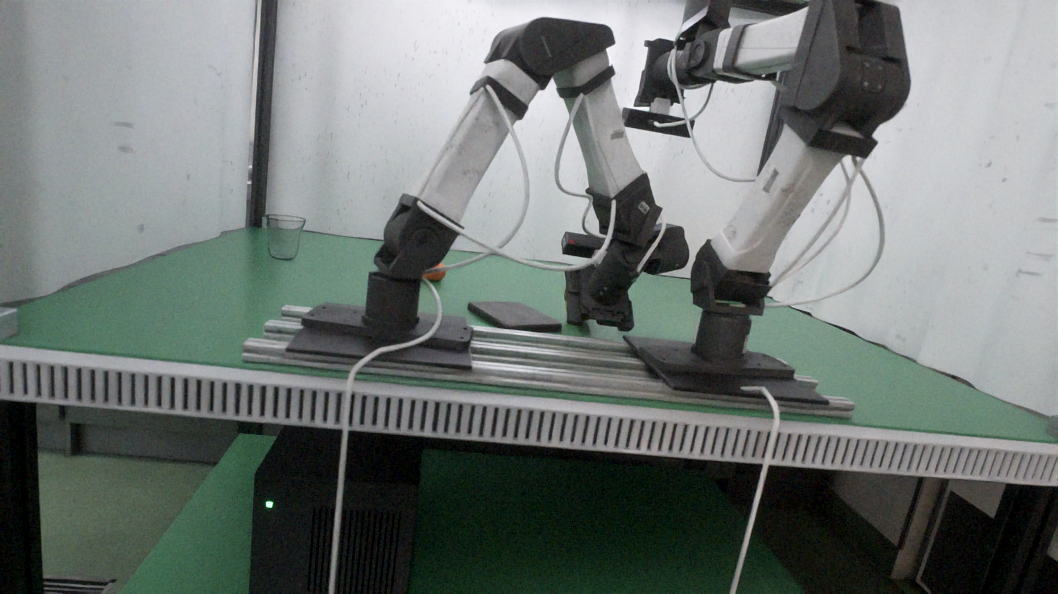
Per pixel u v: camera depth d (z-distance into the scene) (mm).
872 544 1814
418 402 601
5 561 636
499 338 794
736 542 1399
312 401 592
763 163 1588
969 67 1028
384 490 955
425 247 659
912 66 1162
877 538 1797
